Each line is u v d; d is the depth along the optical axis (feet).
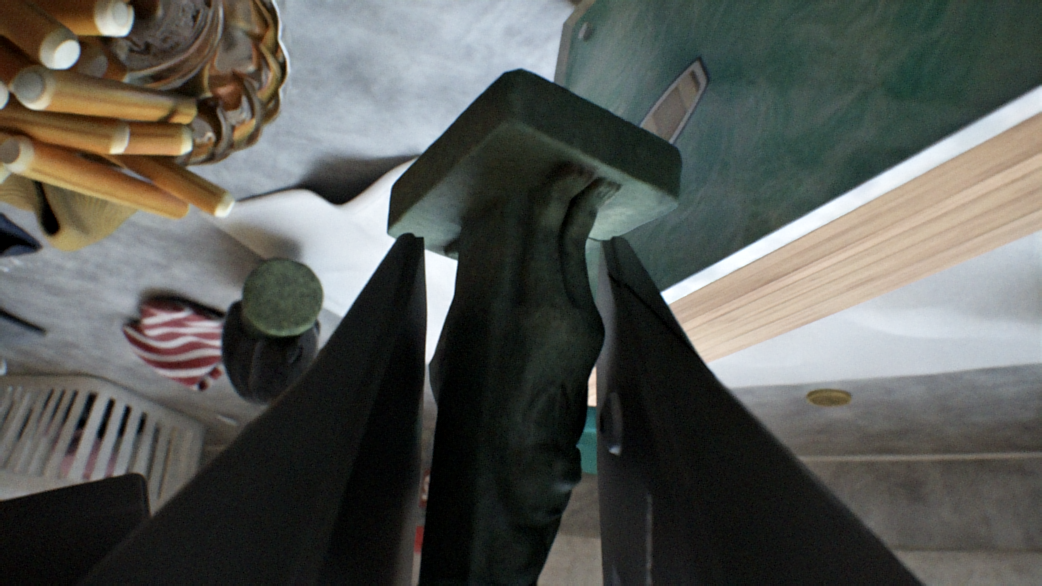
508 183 0.299
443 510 0.275
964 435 1.532
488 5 0.709
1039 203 0.284
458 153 0.291
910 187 0.291
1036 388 1.272
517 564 0.251
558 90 0.277
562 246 0.297
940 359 1.200
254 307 1.129
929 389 1.346
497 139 0.272
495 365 0.277
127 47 0.829
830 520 0.180
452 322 0.313
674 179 0.300
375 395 0.222
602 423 0.263
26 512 0.379
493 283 0.293
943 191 0.289
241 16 0.730
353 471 0.199
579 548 2.080
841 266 0.351
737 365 1.322
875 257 0.340
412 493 0.290
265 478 0.190
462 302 0.310
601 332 0.273
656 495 0.208
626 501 0.249
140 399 2.299
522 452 0.260
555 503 0.258
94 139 0.680
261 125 0.802
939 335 0.988
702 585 0.167
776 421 1.618
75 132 0.670
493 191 0.305
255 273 1.144
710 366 1.381
